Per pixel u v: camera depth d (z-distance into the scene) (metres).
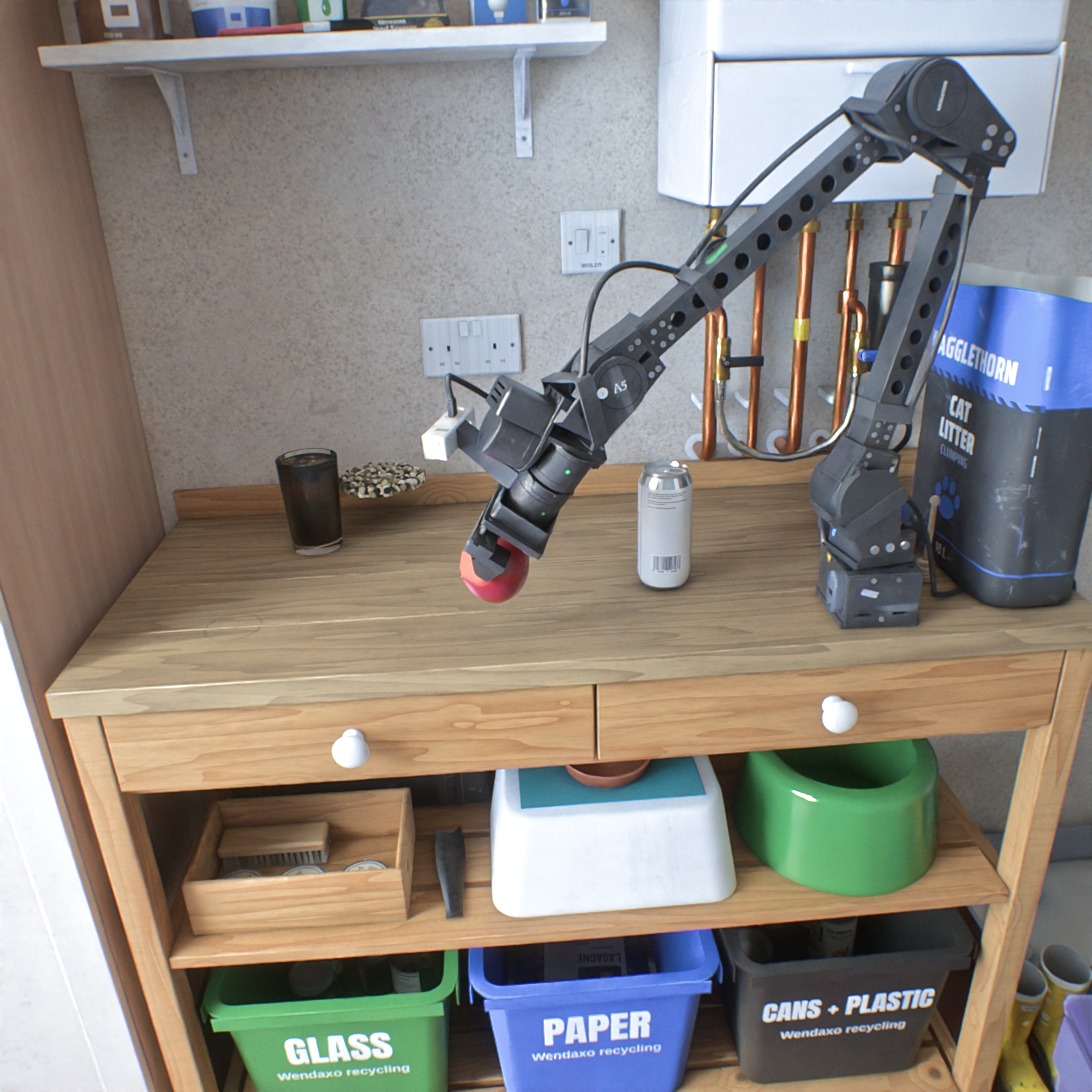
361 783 1.387
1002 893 1.207
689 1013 1.308
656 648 1.024
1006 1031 1.420
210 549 1.327
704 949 1.299
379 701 1.026
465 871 1.286
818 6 0.963
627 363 0.861
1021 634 1.031
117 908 1.195
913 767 1.238
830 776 1.404
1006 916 1.222
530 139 1.268
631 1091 1.384
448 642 1.054
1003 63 0.995
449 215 1.306
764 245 0.907
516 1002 1.243
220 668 1.020
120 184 1.262
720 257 0.878
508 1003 1.243
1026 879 1.194
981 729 1.093
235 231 1.296
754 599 1.120
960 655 1.037
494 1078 1.432
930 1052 1.438
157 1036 1.294
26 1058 1.221
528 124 1.261
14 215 1.034
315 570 1.247
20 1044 1.210
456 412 0.952
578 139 1.277
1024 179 1.044
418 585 1.193
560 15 1.108
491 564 0.923
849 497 0.979
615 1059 1.344
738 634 1.044
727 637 1.039
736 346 1.405
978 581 1.079
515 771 1.261
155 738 1.027
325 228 1.302
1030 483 1.002
